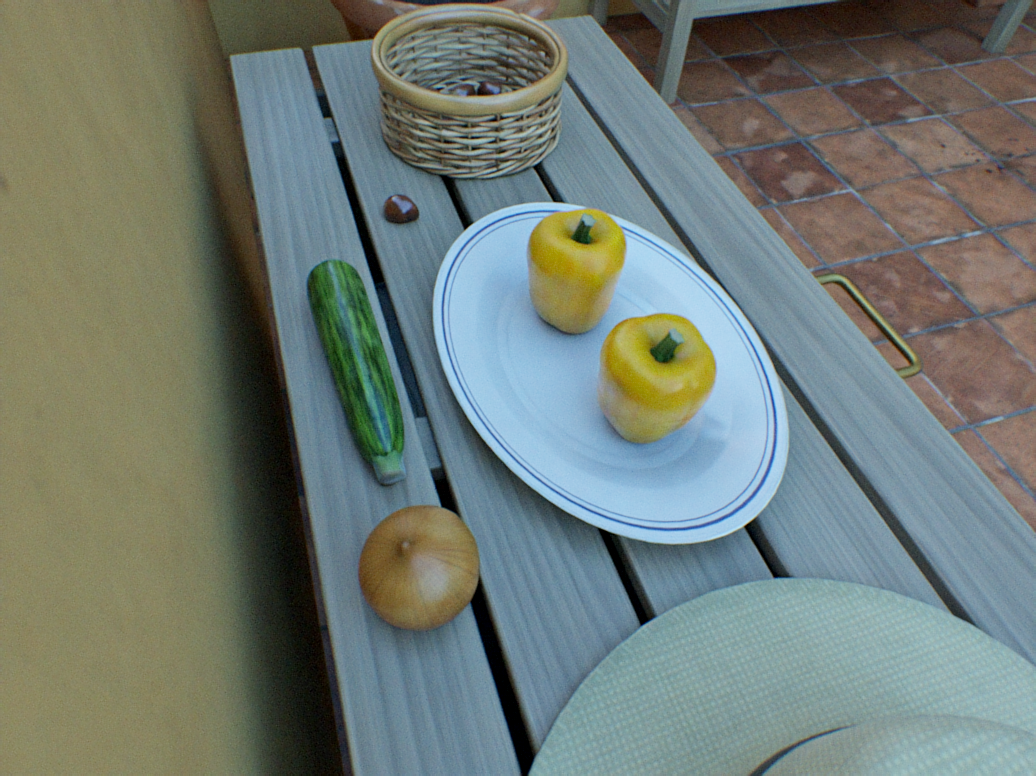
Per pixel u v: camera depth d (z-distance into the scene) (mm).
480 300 584
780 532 481
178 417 454
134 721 276
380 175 713
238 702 432
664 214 715
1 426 230
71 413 287
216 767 361
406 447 510
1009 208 1540
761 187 1547
